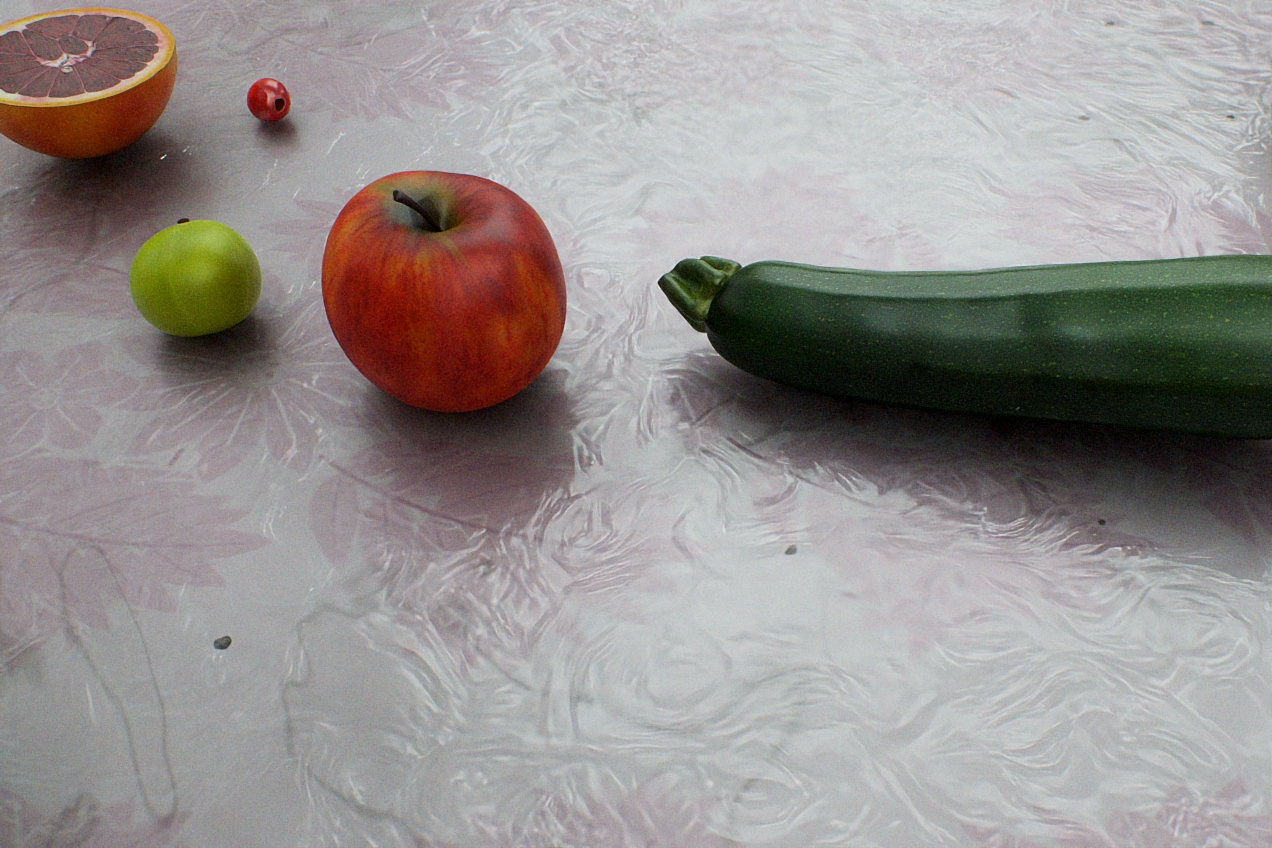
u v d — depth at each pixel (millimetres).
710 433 375
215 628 327
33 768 300
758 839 290
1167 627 330
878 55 519
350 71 507
